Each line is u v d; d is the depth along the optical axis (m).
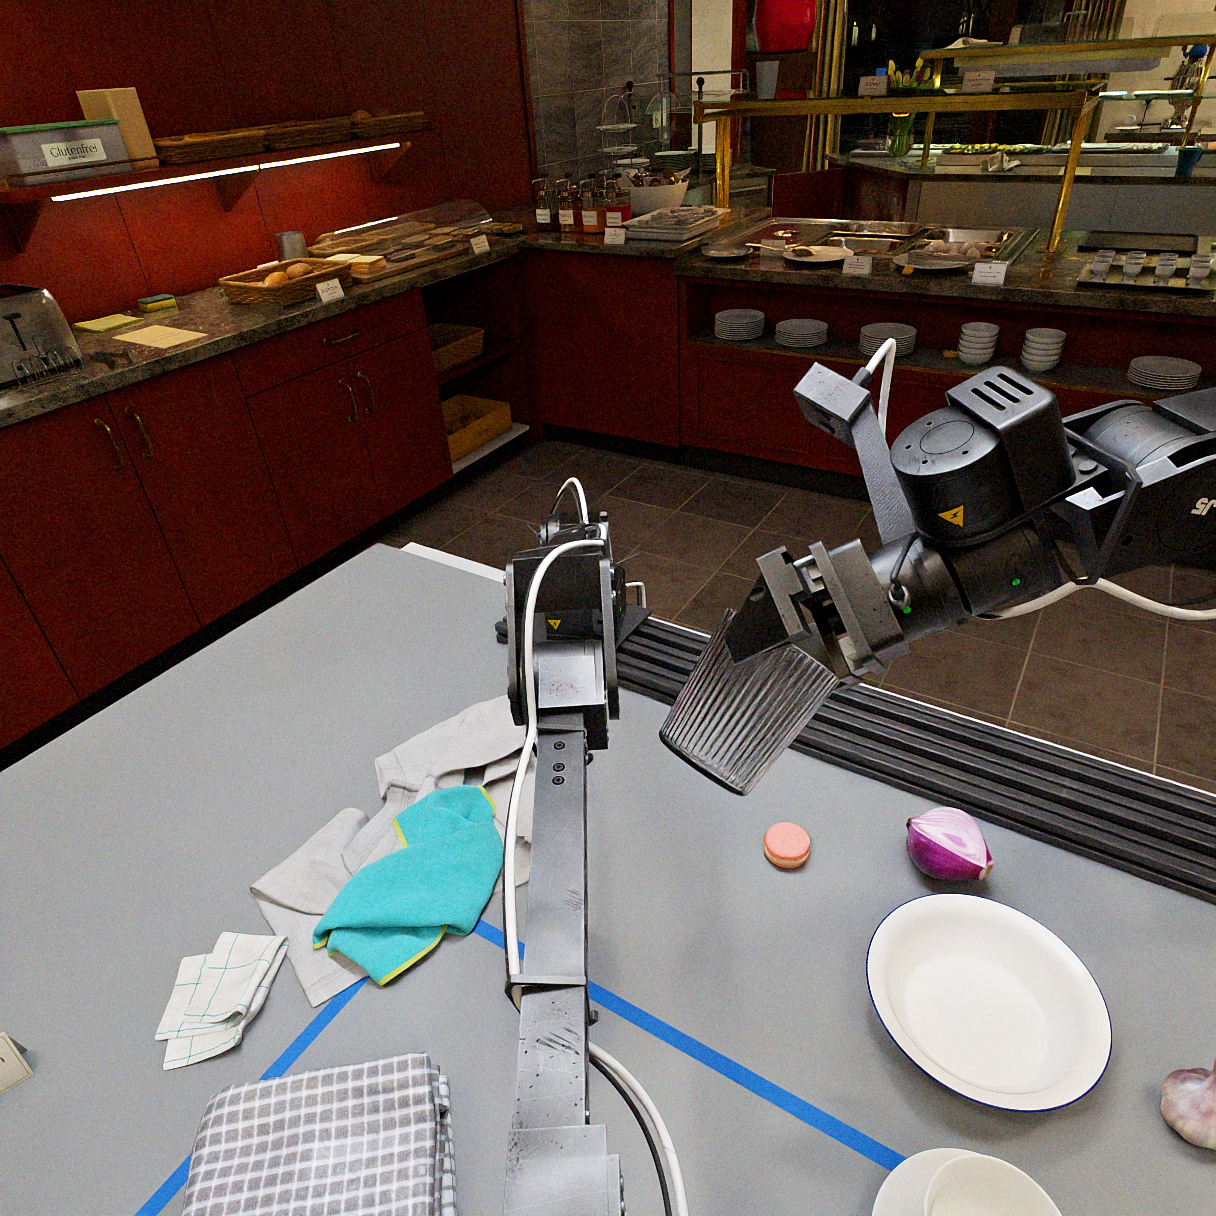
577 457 3.681
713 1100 0.639
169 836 0.892
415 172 3.511
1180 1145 0.596
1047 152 4.289
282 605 1.268
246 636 1.203
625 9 4.457
